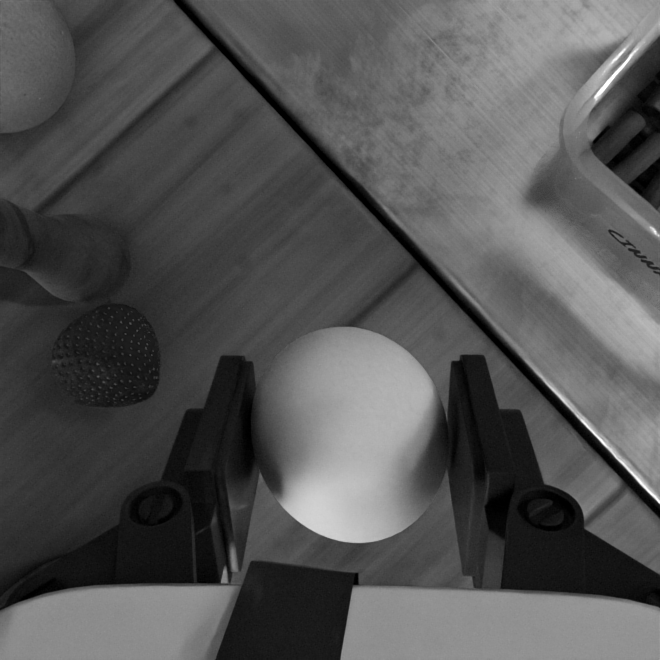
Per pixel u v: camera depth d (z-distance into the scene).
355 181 0.285
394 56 0.283
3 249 0.190
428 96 0.283
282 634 0.081
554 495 0.120
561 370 0.279
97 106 0.285
